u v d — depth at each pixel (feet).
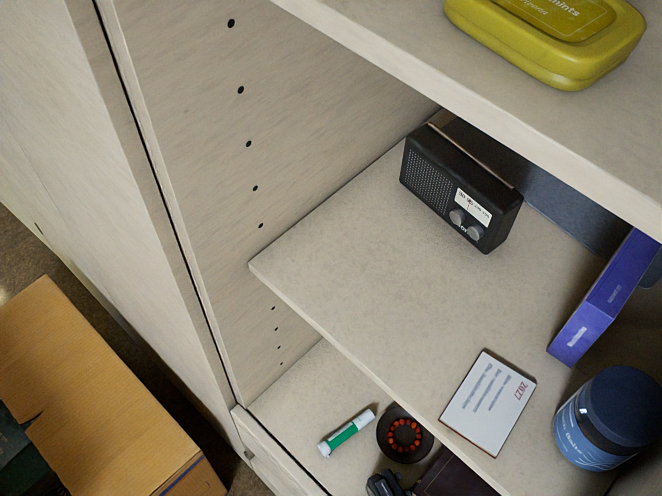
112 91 1.388
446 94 0.931
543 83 0.904
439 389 1.940
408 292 2.145
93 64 1.305
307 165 2.125
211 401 3.526
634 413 1.557
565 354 1.936
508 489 1.763
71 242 3.793
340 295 2.136
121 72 1.372
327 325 2.068
